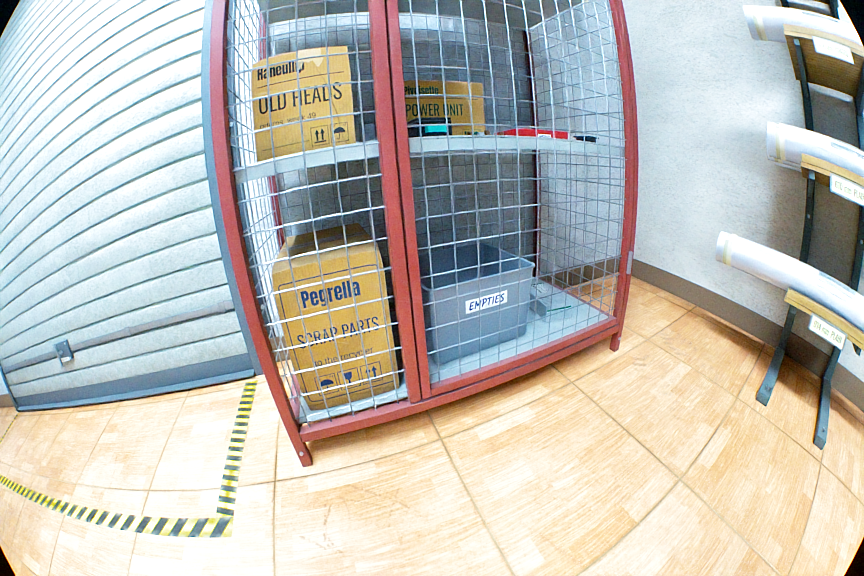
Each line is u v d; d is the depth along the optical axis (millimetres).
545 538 405
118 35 371
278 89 454
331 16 703
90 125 438
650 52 902
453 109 749
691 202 966
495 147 549
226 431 669
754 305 719
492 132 1006
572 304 875
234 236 414
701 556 250
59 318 527
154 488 444
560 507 454
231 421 707
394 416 622
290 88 460
